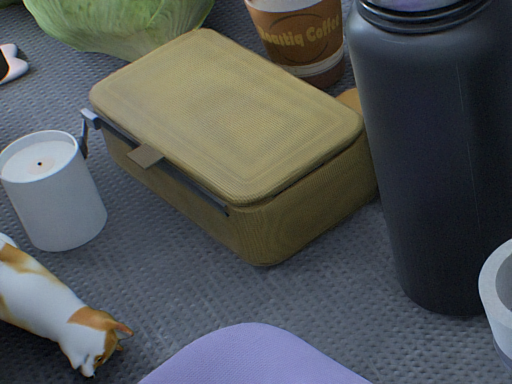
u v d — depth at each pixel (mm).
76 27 891
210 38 857
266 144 751
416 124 609
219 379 615
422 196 645
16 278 685
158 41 929
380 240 771
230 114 779
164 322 740
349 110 774
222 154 750
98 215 806
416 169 632
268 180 731
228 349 624
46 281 693
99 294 765
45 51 991
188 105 794
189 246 789
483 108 609
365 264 756
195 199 766
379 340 706
